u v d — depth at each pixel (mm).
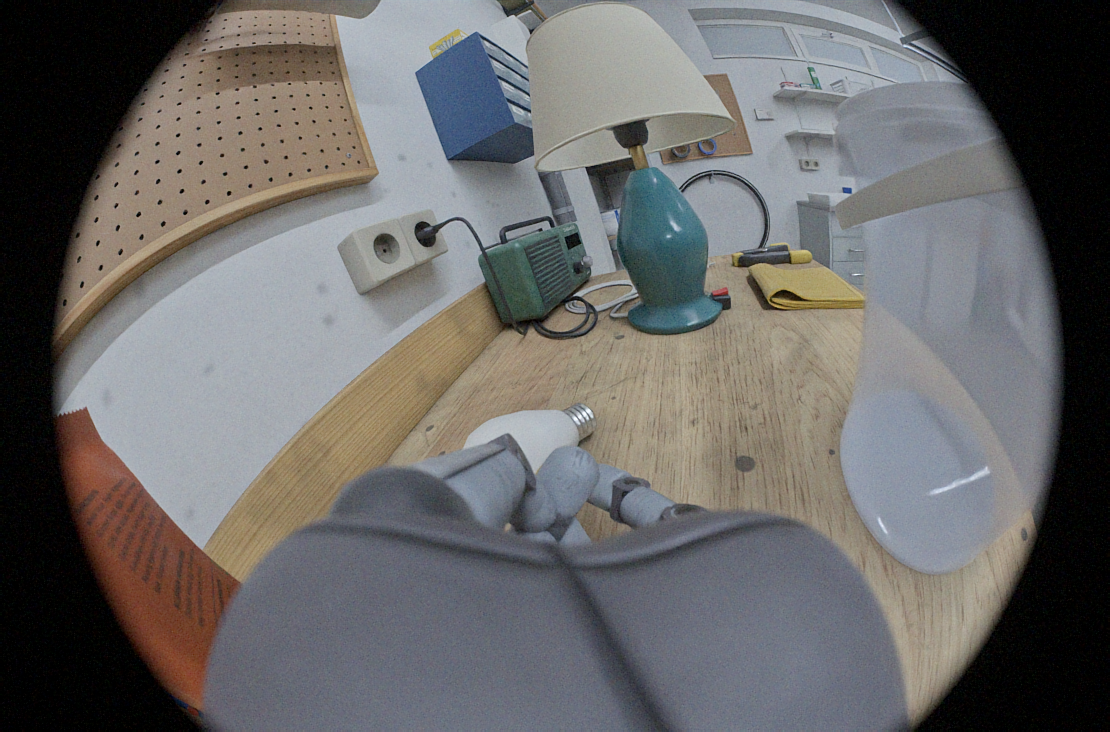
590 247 1007
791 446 145
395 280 337
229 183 104
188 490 88
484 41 264
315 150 183
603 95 156
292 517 165
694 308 307
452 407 331
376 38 197
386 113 279
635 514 96
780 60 659
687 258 269
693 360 259
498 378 356
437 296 408
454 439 275
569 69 155
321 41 108
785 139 1024
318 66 131
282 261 193
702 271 287
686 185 1427
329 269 248
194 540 77
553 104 183
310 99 148
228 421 141
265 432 176
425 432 303
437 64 291
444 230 422
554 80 168
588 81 154
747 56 741
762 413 177
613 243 1114
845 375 165
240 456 147
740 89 936
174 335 90
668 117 269
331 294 252
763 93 887
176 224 65
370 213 292
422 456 266
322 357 243
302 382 219
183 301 96
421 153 361
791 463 136
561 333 403
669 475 168
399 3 186
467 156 446
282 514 157
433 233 324
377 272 268
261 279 174
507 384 336
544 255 443
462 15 375
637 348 311
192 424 105
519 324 508
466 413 310
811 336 221
